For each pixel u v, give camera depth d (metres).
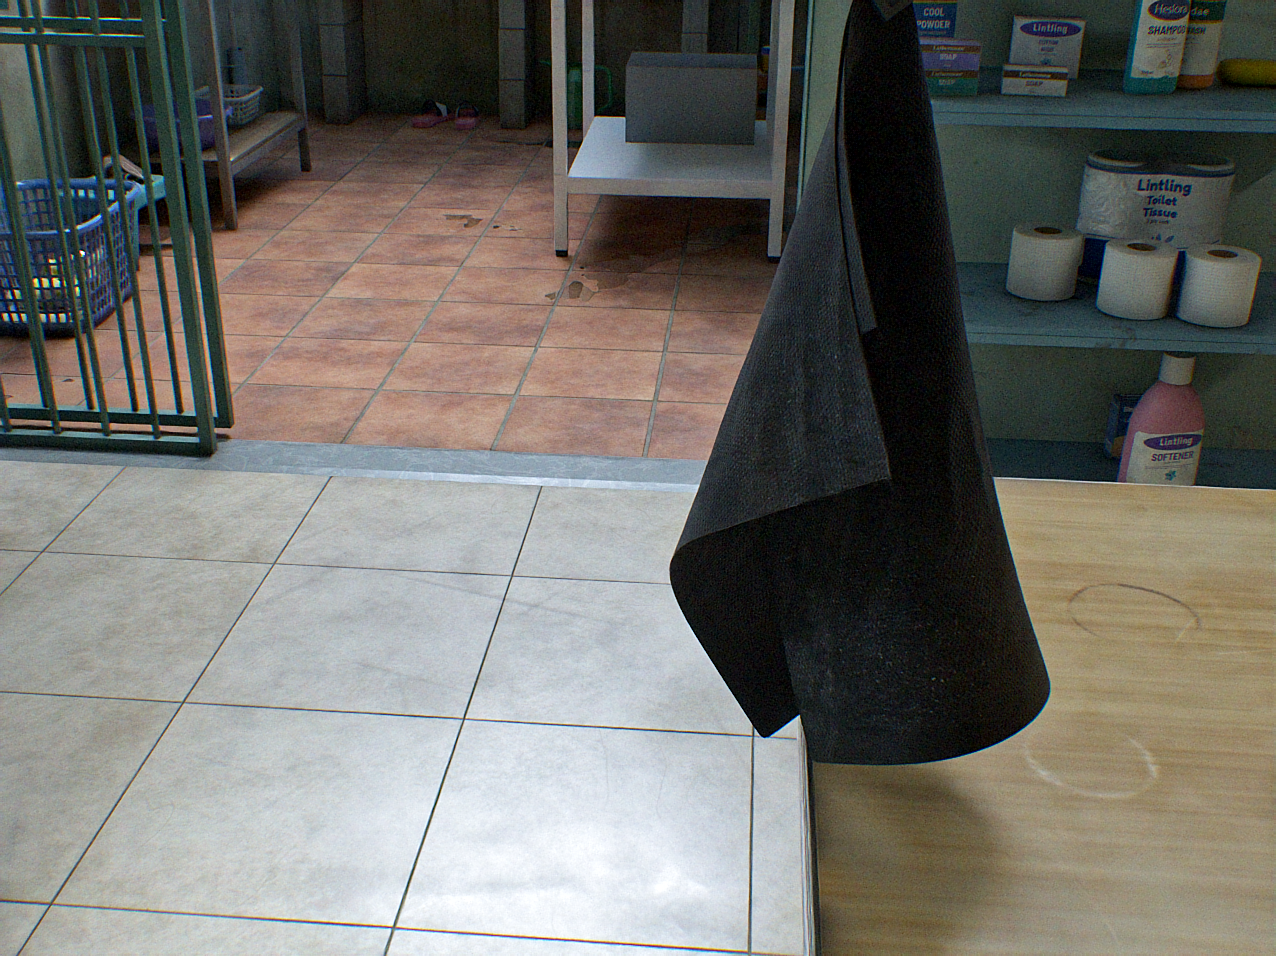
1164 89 1.990
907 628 0.560
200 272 2.634
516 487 2.586
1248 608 0.762
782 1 3.584
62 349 3.214
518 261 3.874
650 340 3.309
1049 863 0.575
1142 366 2.410
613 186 3.818
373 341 3.283
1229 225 2.295
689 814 1.749
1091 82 2.080
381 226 4.182
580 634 2.128
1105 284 2.092
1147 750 0.646
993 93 1.990
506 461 2.676
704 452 2.735
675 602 2.217
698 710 1.951
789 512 0.595
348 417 2.874
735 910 1.597
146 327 3.354
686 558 0.609
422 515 2.480
